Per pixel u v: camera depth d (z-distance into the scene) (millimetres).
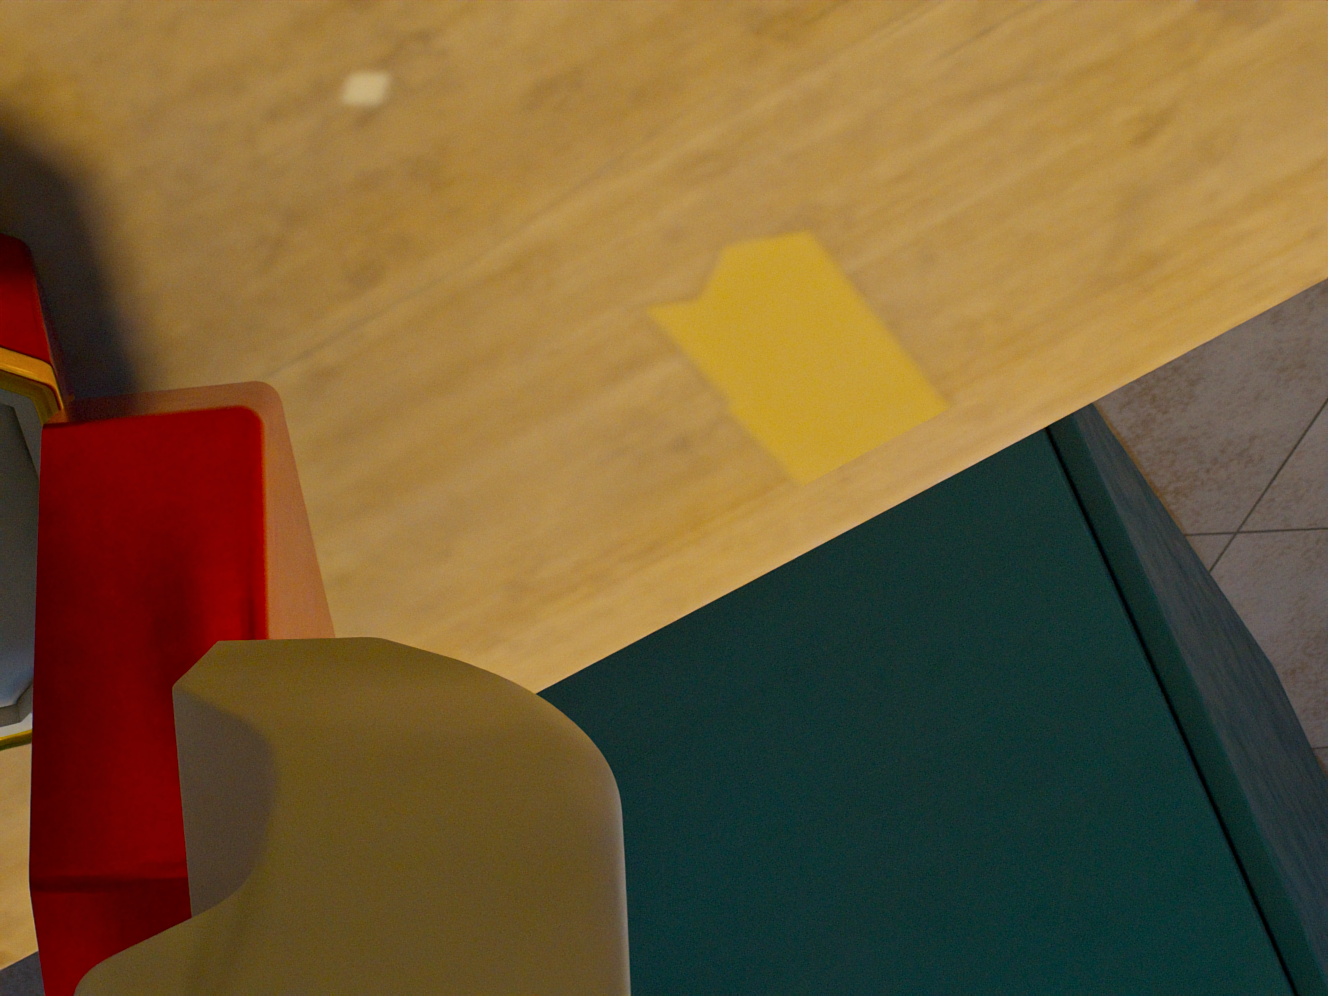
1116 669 1521
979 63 305
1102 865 1475
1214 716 1528
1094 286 343
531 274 313
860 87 303
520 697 164
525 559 357
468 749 150
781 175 311
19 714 319
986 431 362
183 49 272
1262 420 2069
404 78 284
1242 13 310
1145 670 1513
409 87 285
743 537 366
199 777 169
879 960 1509
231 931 126
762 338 333
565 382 330
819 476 359
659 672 1652
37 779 233
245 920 127
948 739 1548
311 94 282
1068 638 1542
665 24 288
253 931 126
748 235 318
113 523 247
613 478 348
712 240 317
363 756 149
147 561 245
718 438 347
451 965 123
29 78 270
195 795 171
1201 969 1426
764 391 342
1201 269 347
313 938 125
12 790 367
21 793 368
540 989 120
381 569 350
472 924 127
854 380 345
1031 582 1568
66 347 302
